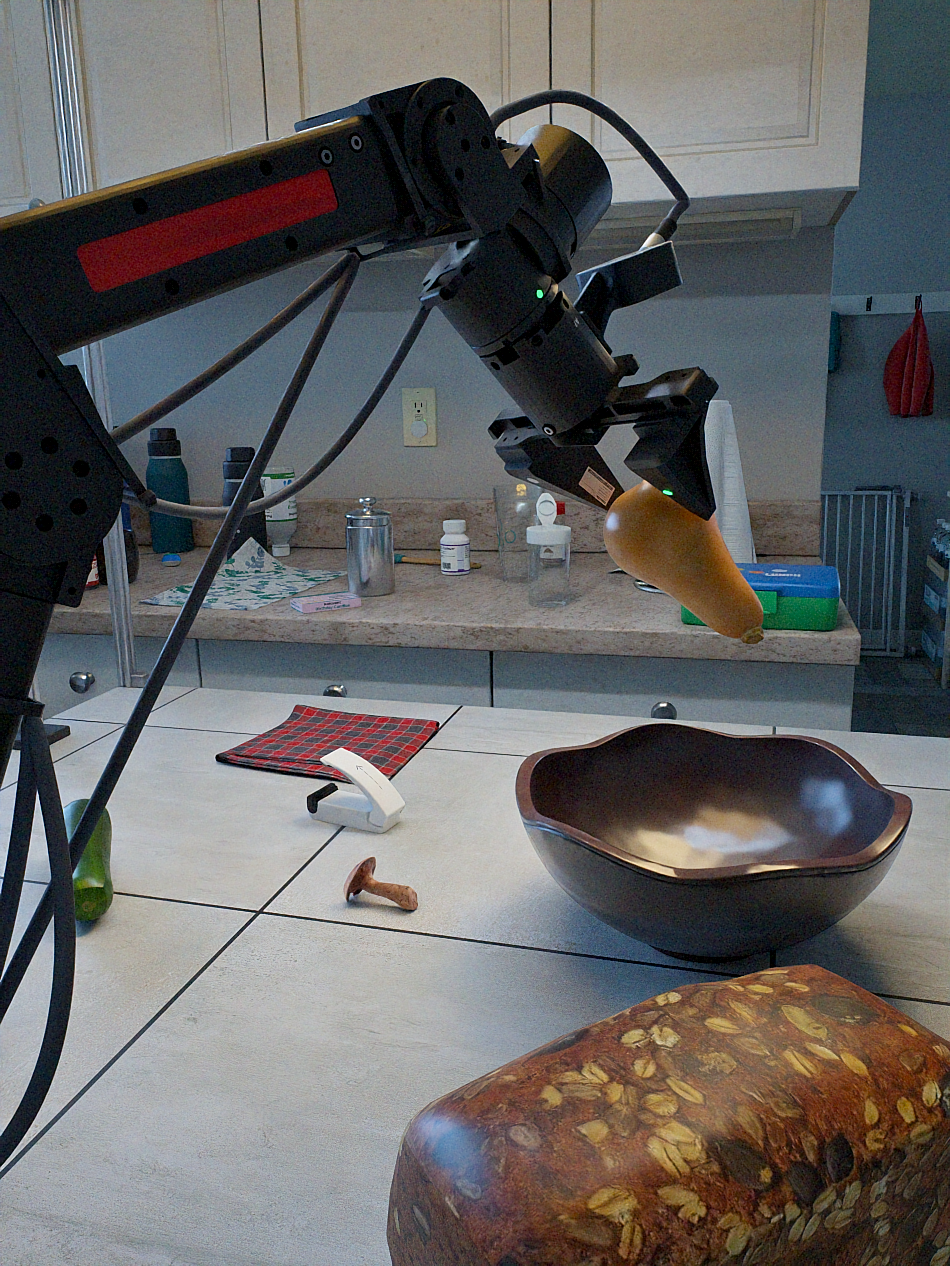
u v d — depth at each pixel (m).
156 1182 0.510
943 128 4.270
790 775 0.796
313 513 2.066
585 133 1.501
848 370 4.570
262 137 1.617
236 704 1.303
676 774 0.831
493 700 1.423
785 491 1.883
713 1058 0.403
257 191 0.413
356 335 2.009
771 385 1.846
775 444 1.868
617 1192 0.340
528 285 0.520
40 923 0.397
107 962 0.711
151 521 2.058
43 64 1.676
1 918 0.370
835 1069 0.404
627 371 0.566
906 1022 0.439
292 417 2.080
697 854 0.787
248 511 0.573
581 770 0.805
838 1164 0.371
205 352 2.093
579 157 0.534
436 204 0.471
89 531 0.368
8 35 1.685
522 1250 0.326
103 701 1.329
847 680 1.298
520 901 0.784
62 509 0.360
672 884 0.596
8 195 1.747
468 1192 0.352
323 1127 0.546
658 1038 0.417
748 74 1.433
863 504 4.650
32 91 1.691
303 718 1.211
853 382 4.576
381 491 2.071
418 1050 0.609
